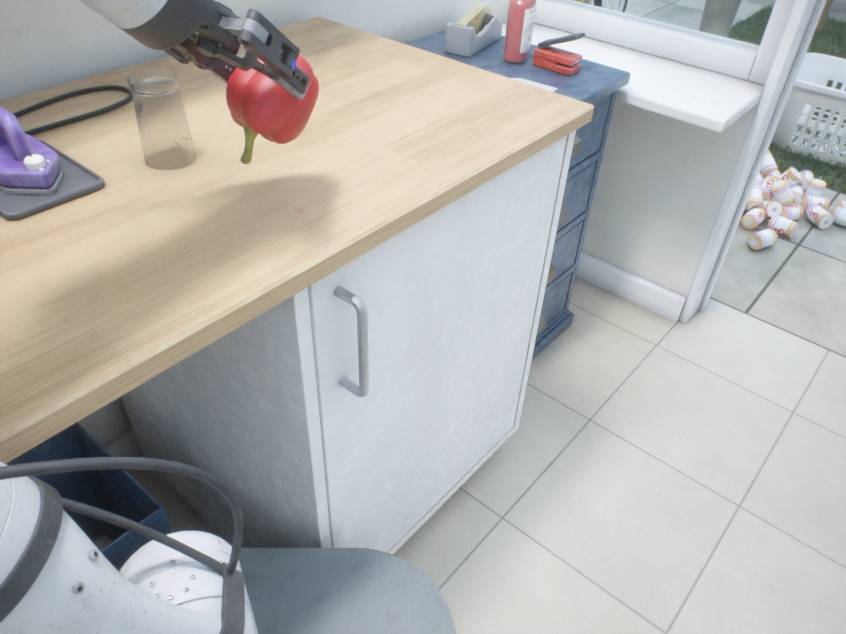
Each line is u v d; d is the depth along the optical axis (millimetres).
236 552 466
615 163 1644
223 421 911
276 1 1124
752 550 1231
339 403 771
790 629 1120
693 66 1460
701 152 1493
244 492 998
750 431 1455
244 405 833
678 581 1179
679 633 1107
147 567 482
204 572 483
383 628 794
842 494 1336
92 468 332
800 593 1170
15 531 343
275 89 588
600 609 1134
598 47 1534
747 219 2077
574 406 1491
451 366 962
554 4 1599
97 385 479
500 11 1618
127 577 485
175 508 1251
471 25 1359
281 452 827
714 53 1418
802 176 2282
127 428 1289
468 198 791
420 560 1190
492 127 839
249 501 1003
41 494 371
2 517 338
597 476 1346
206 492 1133
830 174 2418
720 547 1234
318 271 612
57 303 543
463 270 861
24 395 466
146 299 552
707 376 1582
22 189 660
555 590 1157
